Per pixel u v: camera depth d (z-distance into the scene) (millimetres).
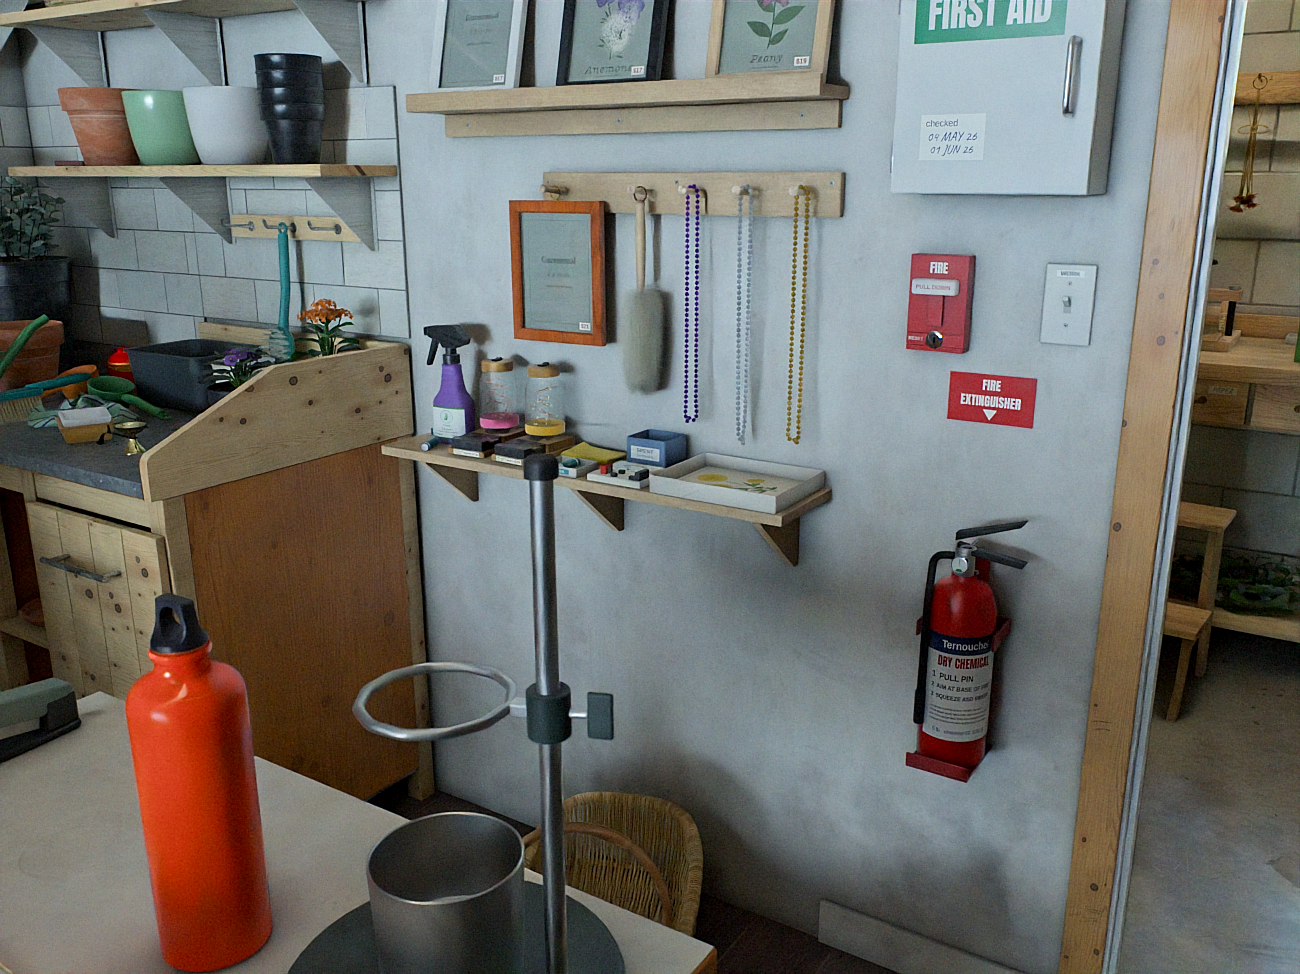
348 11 2170
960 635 1686
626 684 2233
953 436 1745
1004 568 1750
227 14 2358
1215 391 3063
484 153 2116
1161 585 1650
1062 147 1453
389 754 2467
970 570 1698
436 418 2186
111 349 2902
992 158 1504
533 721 655
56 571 2106
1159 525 1601
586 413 2129
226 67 2447
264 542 2094
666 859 2285
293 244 2451
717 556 2041
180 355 2616
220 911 749
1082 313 1593
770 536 1837
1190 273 1499
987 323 1675
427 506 2425
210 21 2406
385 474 2331
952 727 1729
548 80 1999
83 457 2052
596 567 2205
